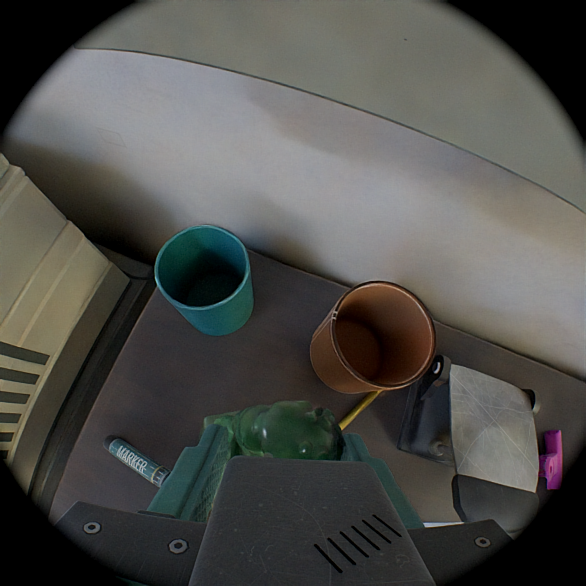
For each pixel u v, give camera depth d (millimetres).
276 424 125
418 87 76
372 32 67
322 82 85
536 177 83
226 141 241
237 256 285
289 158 235
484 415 242
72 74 216
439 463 282
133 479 264
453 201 211
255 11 71
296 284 351
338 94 87
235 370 311
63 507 244
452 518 273
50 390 388
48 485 400
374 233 281
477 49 60
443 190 206
